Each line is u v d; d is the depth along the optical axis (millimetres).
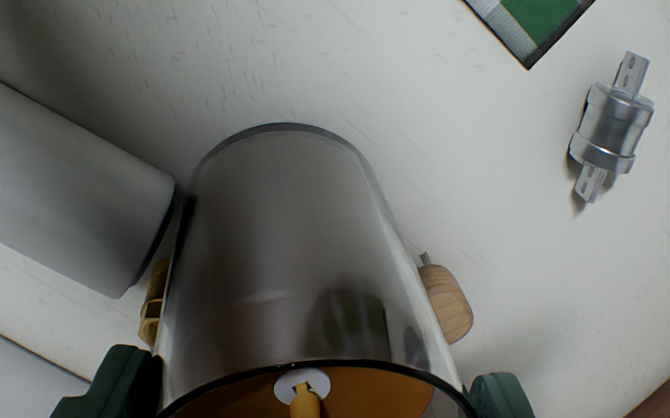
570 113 229
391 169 234
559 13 203
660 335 313
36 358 258
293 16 198
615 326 301
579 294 283
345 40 205
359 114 220
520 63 215
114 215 179
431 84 217
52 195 171
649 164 247
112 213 179
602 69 220
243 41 201
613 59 218
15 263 236
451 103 221
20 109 173
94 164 180
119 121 210
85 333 260
